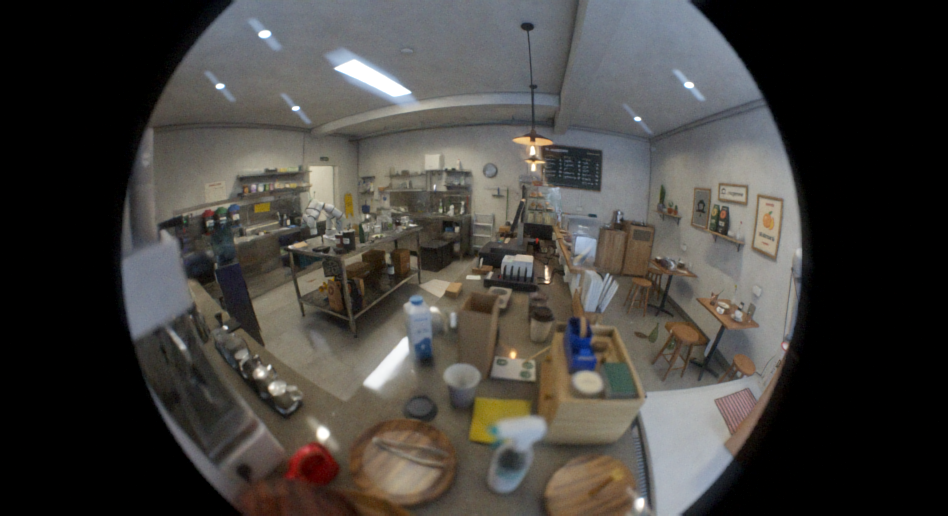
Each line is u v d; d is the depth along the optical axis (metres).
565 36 1.207
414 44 1.509
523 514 0.252
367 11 0.938
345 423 0.464
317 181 5.043
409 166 5.074
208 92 1.013
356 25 1.079
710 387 0.451
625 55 1.189
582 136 3.854
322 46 1.238
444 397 0.599
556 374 0.521
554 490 0.292
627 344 2.009
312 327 2.259
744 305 1.088
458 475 0.360
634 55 1.130
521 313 1.072
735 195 1.276
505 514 0.258
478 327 0.630
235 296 1.484
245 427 0.218
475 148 4.557
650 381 1.438
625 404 0.346
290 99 2.138
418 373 0.692
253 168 2.771
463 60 1.855
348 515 0.145
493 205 4.773
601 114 2.873
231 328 0.702
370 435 0.433
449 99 2.914
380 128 4.634
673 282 2.705
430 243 4.297
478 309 0.755
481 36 1.398
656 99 1.749
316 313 2.552
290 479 0.168
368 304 2.423
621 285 3.510
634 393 0.365
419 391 0.616
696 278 2.096
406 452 0.405
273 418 0.401
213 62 0.660
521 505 0.275
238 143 2.343
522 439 0.266
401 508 0.218
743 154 1.010
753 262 1.015
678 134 2.338
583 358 0.478
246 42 0.712
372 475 0.329
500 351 0.809
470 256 5.030
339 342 2.086
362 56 1.588
